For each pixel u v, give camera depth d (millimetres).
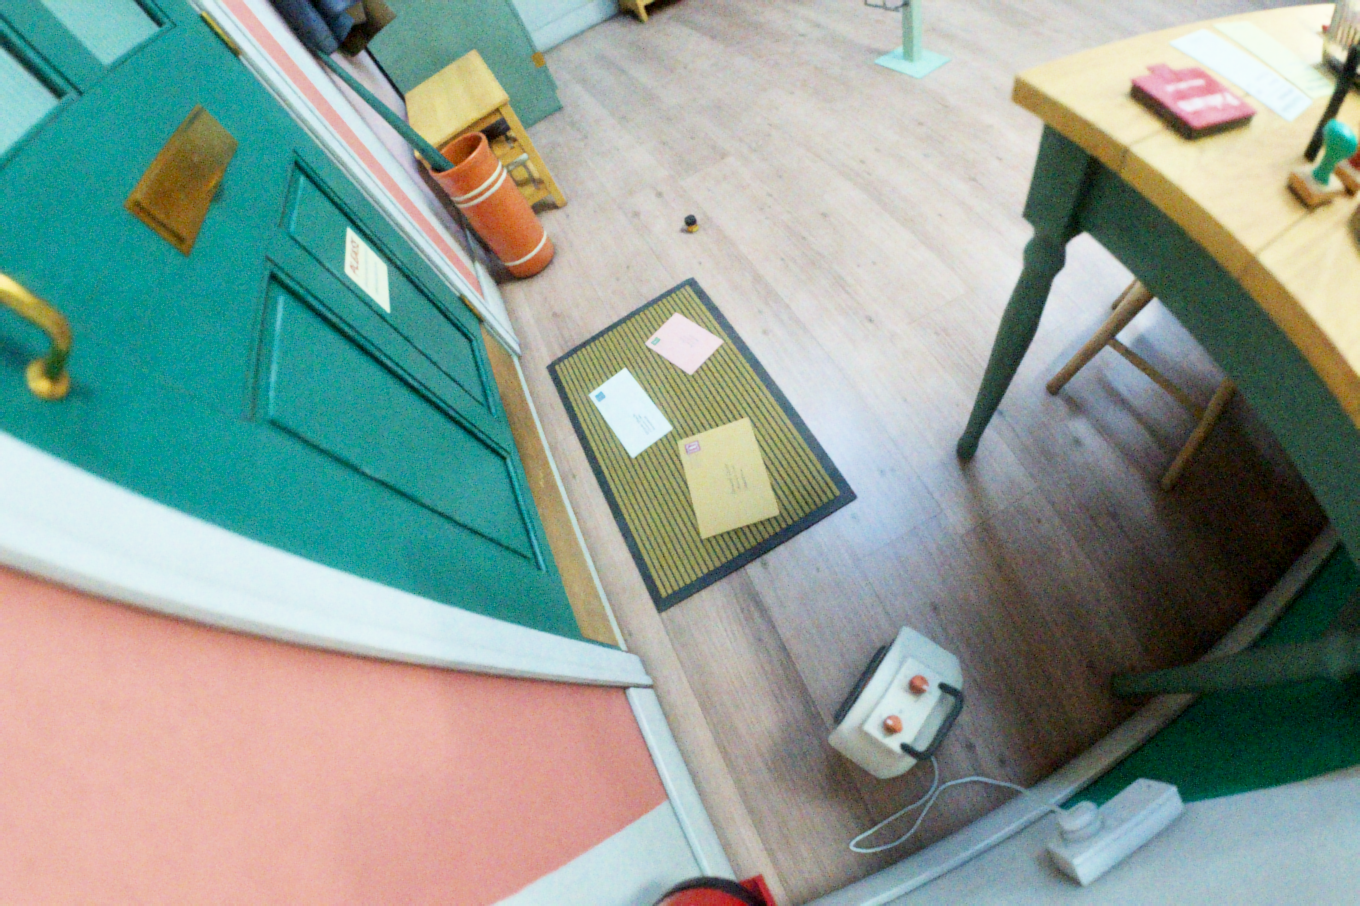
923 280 1113
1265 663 349
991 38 1373
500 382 1151
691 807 817
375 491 524
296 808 253
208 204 409
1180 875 283
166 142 363
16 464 160
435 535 593
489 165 1200
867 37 1545
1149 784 420
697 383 1192
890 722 590
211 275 390
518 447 1046
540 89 1820
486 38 1563
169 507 271
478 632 540
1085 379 913
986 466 929
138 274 299
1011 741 751
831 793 819
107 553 198
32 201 198
